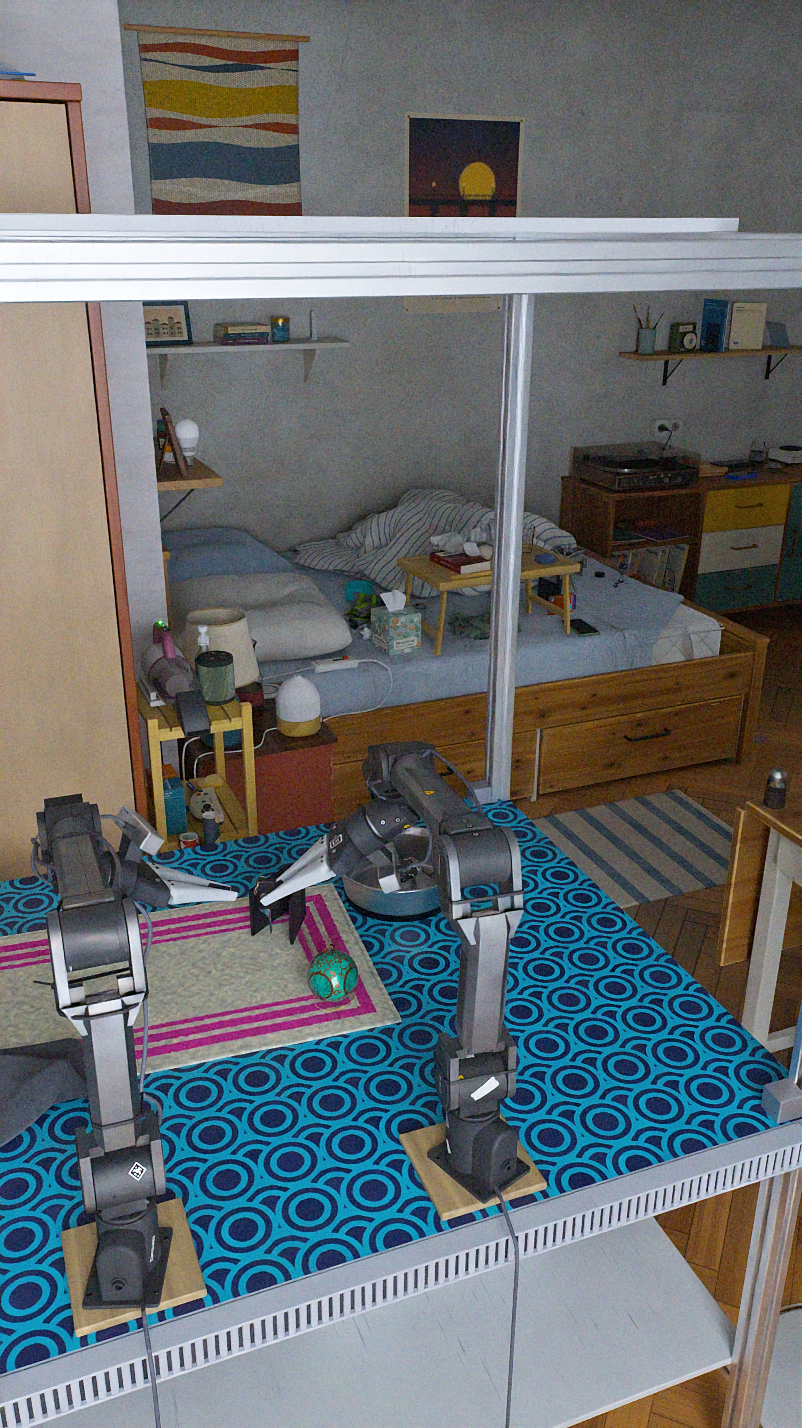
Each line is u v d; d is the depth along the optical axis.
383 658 3.558
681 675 3.885
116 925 1.112
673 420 5.209
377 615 3.584
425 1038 1.637
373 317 4.545
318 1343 1.752
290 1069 1.577
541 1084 1.553
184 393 4.372
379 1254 1.304
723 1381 1.955
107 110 2.347
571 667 3.736
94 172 2.378
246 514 4.641
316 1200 1.369
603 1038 1.640
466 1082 1.335
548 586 4.027
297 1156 1.432
